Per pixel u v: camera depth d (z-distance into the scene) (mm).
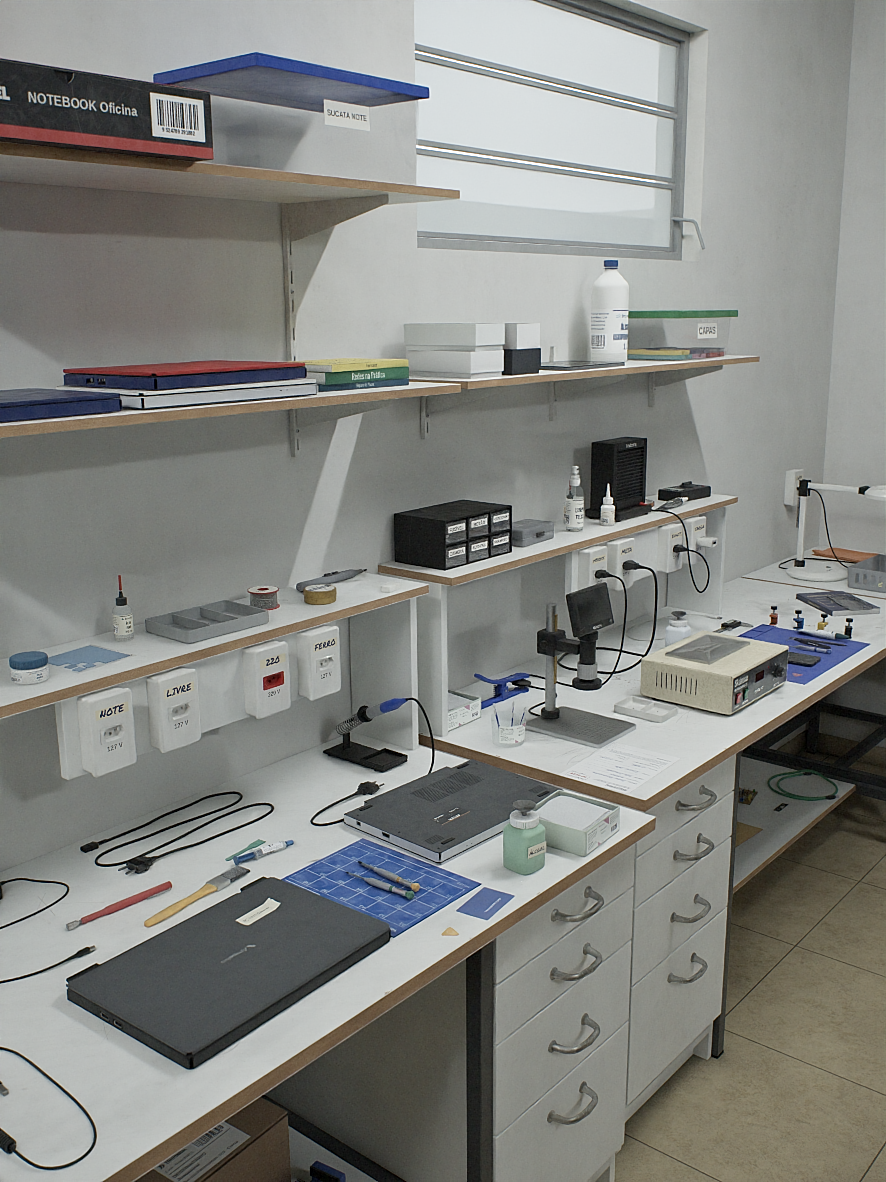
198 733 1809
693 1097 2466
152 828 1974
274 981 1477
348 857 1861
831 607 3300
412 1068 1897
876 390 3986
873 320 3946
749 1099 2458
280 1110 1917
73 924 1651
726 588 3597
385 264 2288
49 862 1855
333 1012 1454
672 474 3306
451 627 2624
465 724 2450
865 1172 2244
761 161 3443
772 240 3576
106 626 1912
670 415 3247
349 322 2236
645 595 3290
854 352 4008
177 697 1767
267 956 1535
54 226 1734
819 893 3316
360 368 1960
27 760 1835
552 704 2450
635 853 2135
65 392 1604
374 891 1752
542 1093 1896
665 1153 2303
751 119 3358
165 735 1760
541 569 2867
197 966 1512
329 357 2209
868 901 3268
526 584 2827
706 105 3149
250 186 1761
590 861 1850
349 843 1913
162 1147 1231
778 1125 2378
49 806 1878
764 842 3190
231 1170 1821
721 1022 2579
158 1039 1368
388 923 1661
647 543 2874
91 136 1409
